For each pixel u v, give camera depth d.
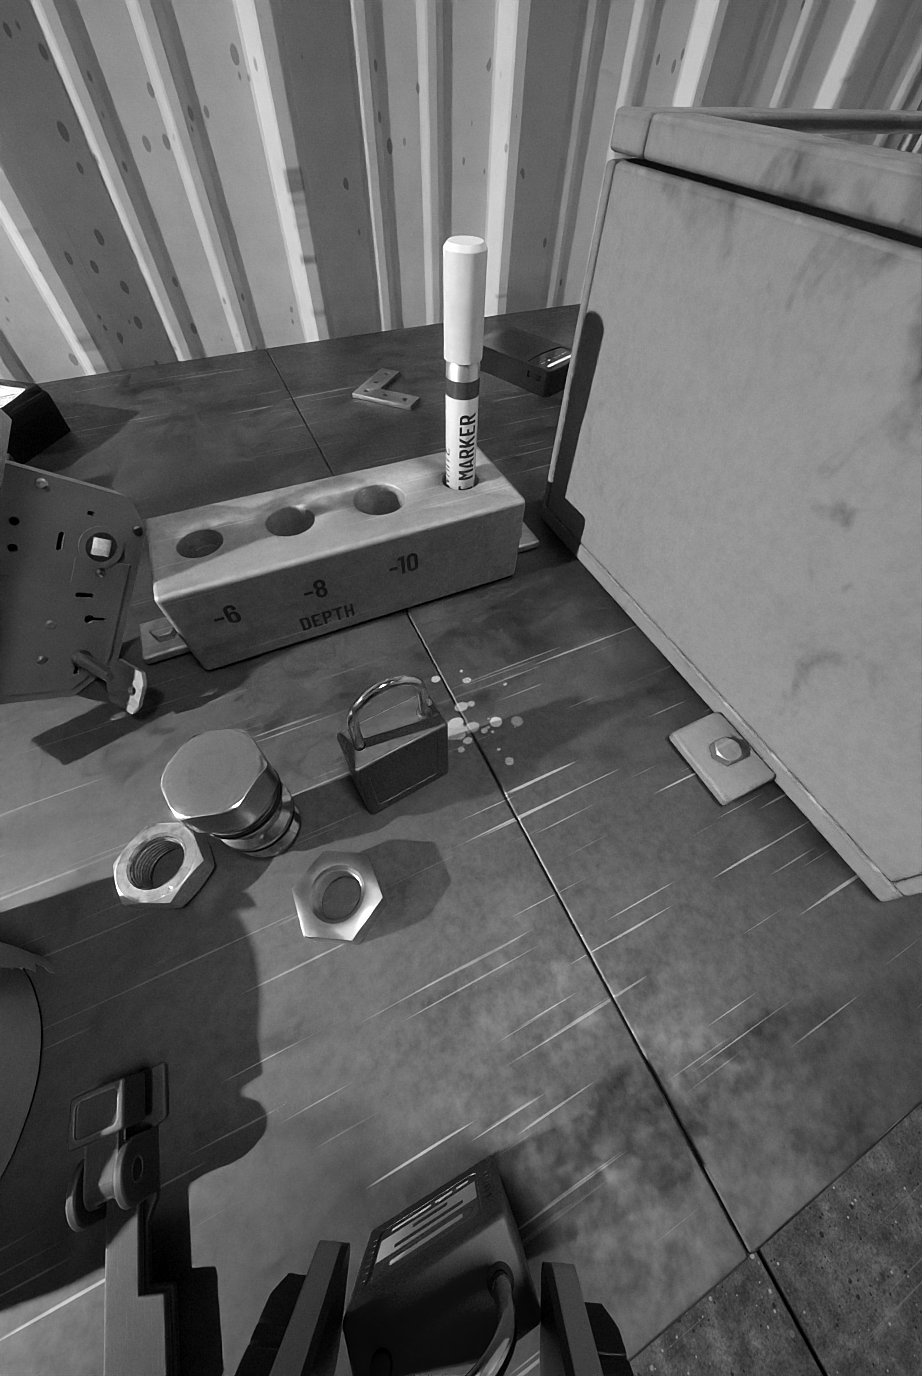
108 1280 0.124
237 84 0.378
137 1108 0.140
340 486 0.254
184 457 0.367
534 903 0.188
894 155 0.121
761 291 0.154
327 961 0.174
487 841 0.201
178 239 0.430
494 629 0.271
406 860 0.196
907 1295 0.672
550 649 0.264
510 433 0.400
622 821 0.208
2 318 0.420
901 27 0.539
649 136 0.170
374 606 0.263
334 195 0.452
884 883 0.184
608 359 0.225
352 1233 0.135
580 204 0.545
